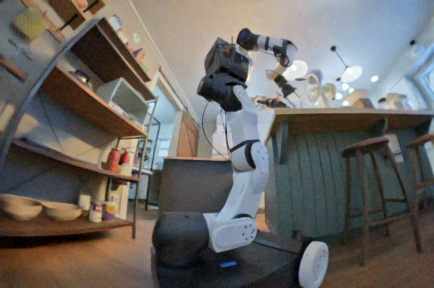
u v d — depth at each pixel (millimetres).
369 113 642
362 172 498
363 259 312
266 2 1183
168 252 313
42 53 392
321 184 794
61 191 562
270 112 3438
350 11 985
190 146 3058
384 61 1439
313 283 281
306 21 1313
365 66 1695
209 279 271
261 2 1191
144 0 1091
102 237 633
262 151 624
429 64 751
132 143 1376
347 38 1354
